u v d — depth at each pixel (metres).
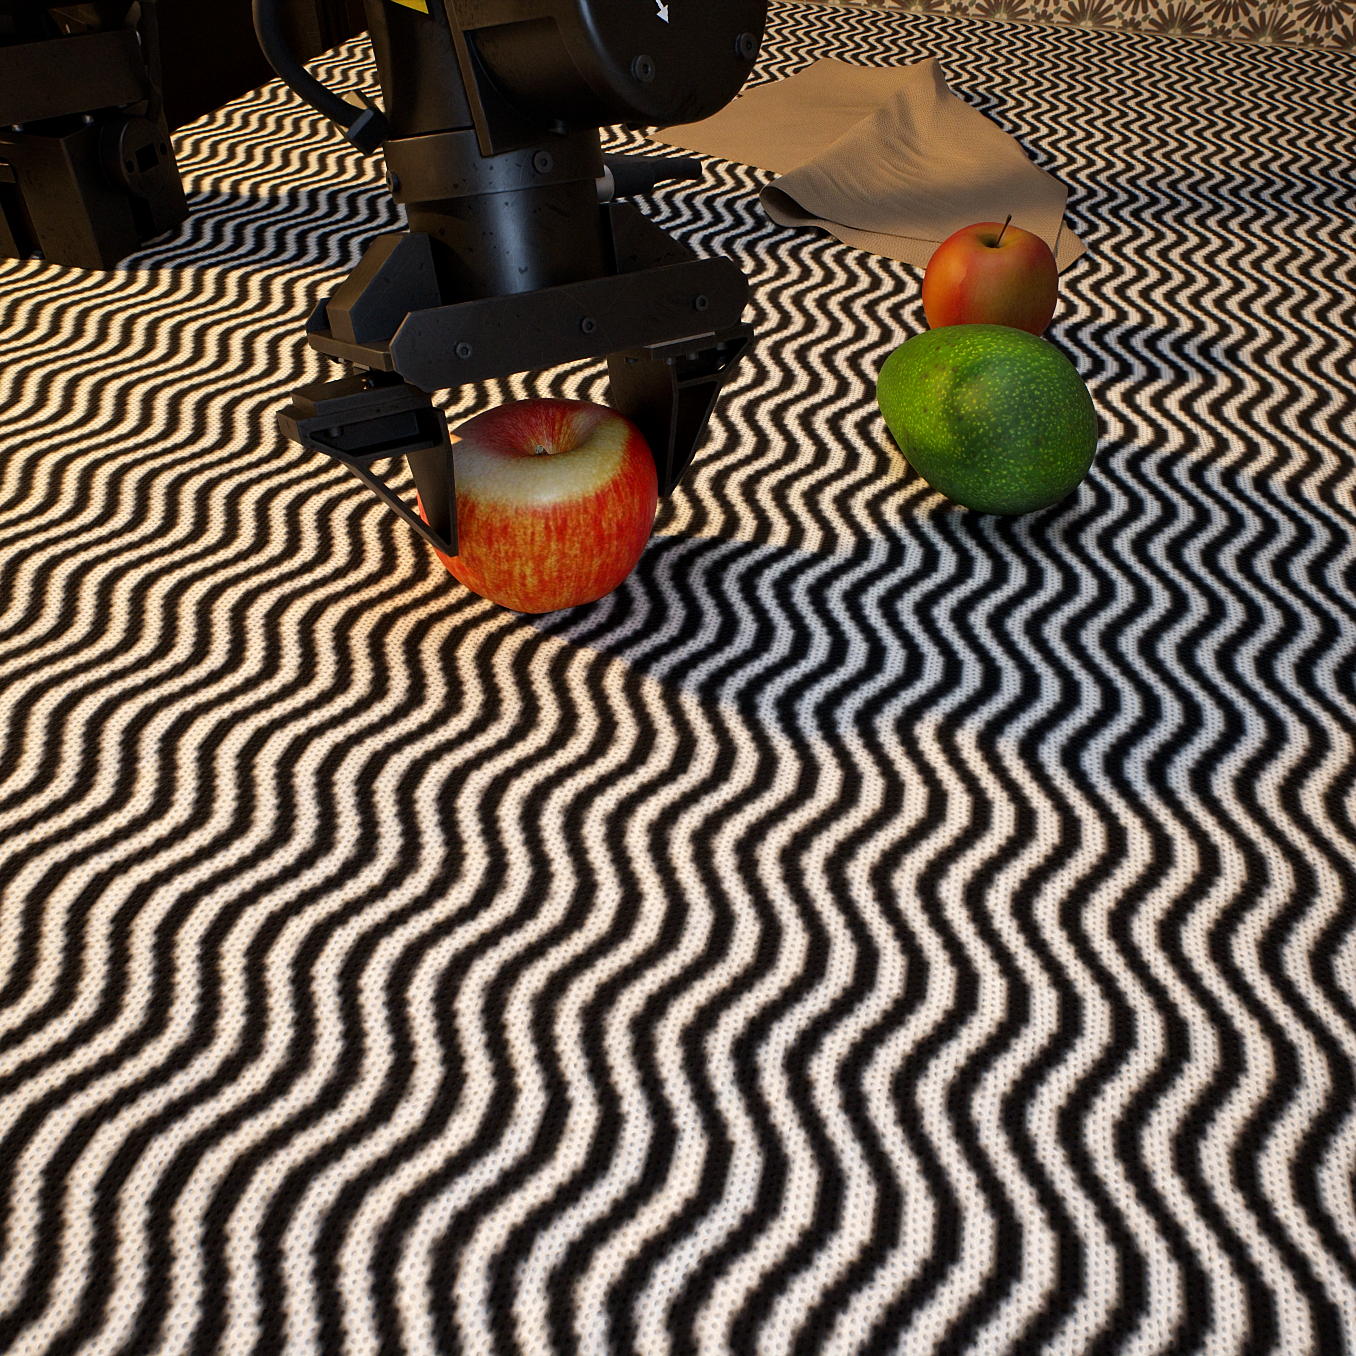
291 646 0.387
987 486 0.422
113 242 0.609
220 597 0.406
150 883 0.313
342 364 0.538
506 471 0.357
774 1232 0.249
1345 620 0.415
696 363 0.393
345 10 1.848
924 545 0.442
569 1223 0.249
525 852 0.324
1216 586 0.428
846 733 0.364
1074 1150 0.264
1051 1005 0.293
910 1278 0.242
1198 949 0.307
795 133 0.811
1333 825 0.341
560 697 0.373
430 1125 0.264
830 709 0.372
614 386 0.402
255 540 0.432
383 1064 0.275
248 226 0.659
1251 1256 0.248
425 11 0.298
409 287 0.325
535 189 0.319
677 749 0.357
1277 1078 0.279
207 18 1.594
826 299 0.608
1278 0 1.022
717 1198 0.254
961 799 0.344
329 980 0.292
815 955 0.302
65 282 0.596
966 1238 0.249
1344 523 0.462
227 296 0.589
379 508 0.450
